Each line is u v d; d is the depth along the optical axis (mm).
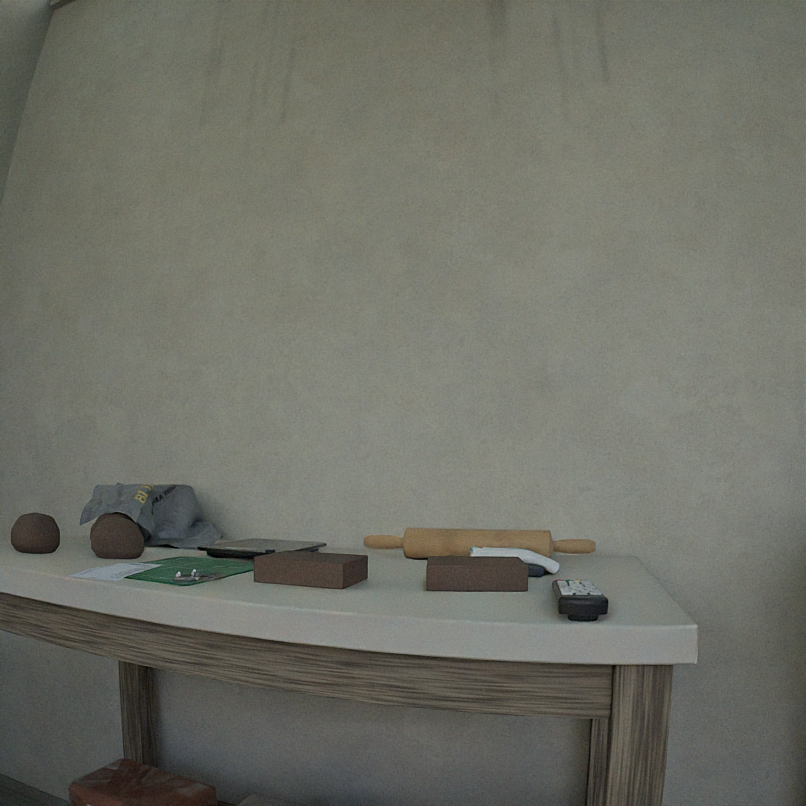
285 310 1415
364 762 1245
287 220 1444
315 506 1340
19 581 756
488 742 1189
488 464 1260
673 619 585
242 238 1469
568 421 1231
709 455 1155
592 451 1213
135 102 1634
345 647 635
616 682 583
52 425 1557
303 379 1382
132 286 1539
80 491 1506
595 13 1320
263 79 1523
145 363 1497
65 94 1730
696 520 1147
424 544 1100
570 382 1240
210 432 1426
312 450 1357
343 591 765
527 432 1249
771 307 1155
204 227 1503
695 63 1247
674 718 1107
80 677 1448
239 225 1477
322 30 1499
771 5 1214
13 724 1496
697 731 1091
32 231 1675
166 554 1045
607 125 1282
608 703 598
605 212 1261
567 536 1205
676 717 1106
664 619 587
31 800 1385
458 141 1362
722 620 1110
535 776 1157
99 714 1422
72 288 1596
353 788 1243
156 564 894
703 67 1241
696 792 1072
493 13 1384
